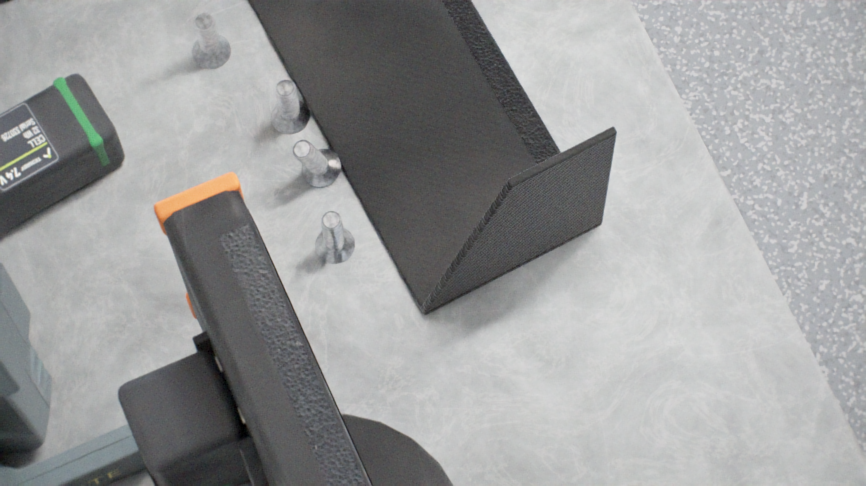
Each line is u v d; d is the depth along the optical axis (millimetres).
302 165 1128
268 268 864
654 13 2025
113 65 1146
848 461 1079
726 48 2014
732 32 2019
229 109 1138
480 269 1082
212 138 1133
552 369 1095
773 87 2002
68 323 1104
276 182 1126
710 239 1114
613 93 1139
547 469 1079
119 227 1119
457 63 1141
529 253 1098
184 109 1138
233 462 928
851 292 1942
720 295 1105
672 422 1086
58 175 1095
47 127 1094
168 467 898
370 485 841
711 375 1093
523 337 1100
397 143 1127
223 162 1129
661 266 1110
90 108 1096
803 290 1943
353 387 1093
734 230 1116
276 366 852
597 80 1141
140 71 1145
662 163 1127
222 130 1135
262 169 1128
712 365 1094
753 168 1978
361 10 1150
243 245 867
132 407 903
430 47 1143
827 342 1929
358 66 1141
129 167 1129
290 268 1112
